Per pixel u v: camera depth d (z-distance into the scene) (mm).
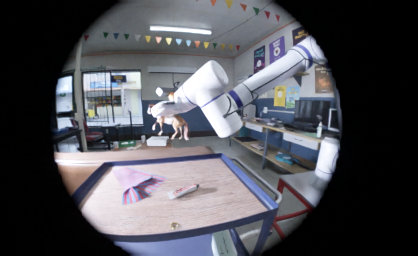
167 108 473
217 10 1826
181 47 3290
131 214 325
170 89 544
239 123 432
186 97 450
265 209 339
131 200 379
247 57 3229
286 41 1999
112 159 673
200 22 2176
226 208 355
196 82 412
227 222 281
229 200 388
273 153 2076
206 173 553
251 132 3255
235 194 414
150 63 3481
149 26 2234
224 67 3927
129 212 331
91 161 643
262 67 2709
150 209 349
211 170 577
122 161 613
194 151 795
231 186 459
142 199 387
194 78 419
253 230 973
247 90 534
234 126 423
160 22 2132
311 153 1714
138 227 285
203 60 3764
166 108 470
